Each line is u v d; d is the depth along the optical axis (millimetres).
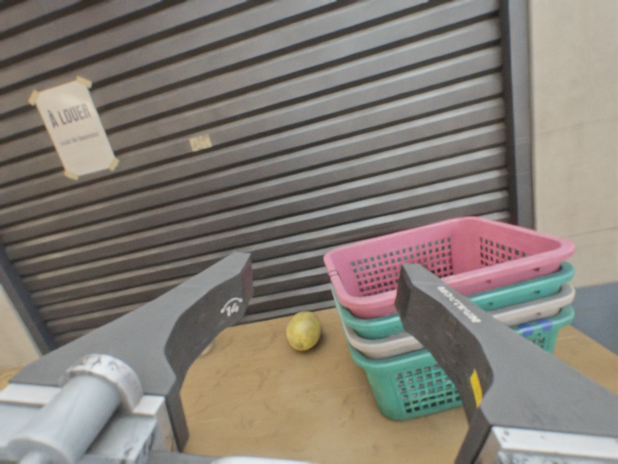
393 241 498
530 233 364
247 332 692
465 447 69
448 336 99
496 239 429
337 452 353
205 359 623
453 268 509
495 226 427
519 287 304
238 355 607
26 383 66
